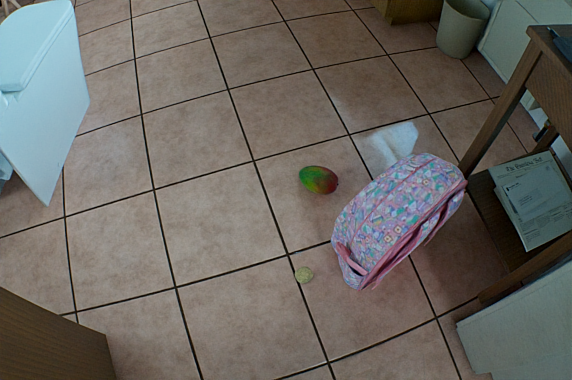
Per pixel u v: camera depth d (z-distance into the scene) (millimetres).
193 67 1540
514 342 736
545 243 941
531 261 787
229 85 1484
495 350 822
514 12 1153
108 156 1330
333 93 1461
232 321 1055
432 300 1072
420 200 768
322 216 1213
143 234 1184
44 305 1053
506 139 1363
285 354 1007
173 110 1427
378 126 1386
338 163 1307
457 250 1147
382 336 1026
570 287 539
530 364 747
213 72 1522
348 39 1622
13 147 966
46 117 1138
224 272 1128
